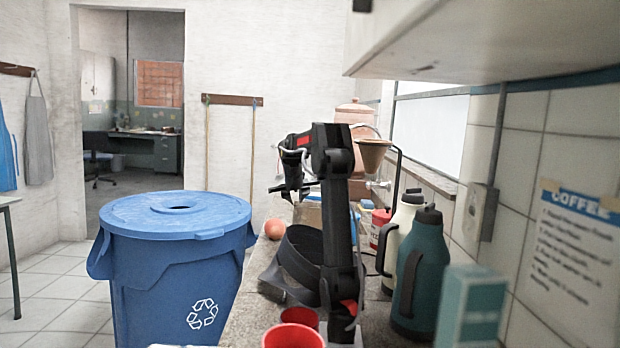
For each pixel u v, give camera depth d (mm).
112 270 1497
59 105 3074
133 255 1413
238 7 2912
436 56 457
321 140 753
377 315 851
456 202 905
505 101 701
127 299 1493
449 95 1182
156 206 1639
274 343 623
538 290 565
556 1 223
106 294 2438
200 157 3133
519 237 629
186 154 3130
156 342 1501
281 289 945
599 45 341
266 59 2979
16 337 1986
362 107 1850
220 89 3028
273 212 1623
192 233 1405
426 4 252
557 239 531
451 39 351
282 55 2971
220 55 2980
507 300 650
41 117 2886
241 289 932
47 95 3014
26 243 2890
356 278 722
